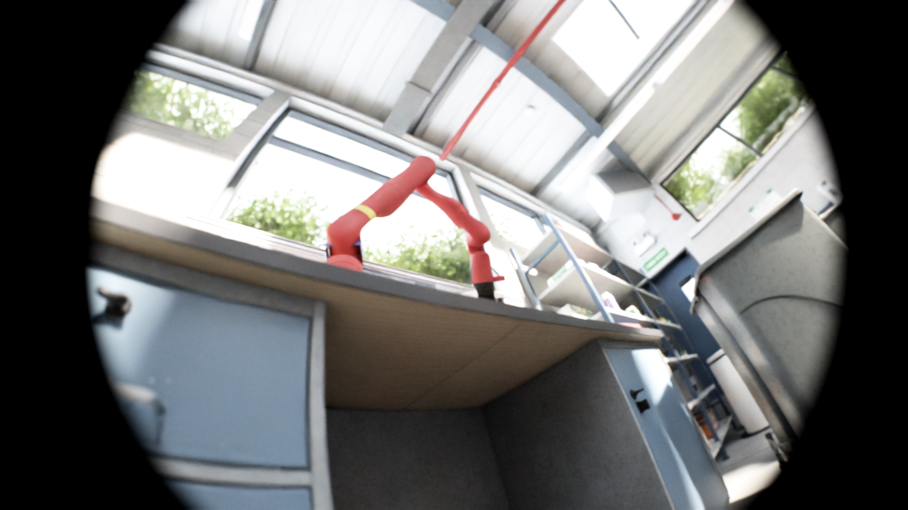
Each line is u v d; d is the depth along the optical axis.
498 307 0.524
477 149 3.022
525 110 2.752
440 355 0.588
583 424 0.714
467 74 2.384
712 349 2.679
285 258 0.329
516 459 0.852
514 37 2.198
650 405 0.695
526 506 0.748
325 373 0.551
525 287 1.981
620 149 3.150
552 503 0.685
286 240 1.070
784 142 2.139
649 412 0.665
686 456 0.617
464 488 0.779
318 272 0.348
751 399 1.331
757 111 5.632
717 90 2.859
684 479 0.535
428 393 0.774
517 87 2.571
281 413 0.245
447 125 2.752
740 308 0.624
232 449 0.189
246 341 0.270
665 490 0.469
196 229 0.264
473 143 2.957
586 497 0.614
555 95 2.506
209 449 0.175
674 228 3.334
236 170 1.232
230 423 0.204
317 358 0.315
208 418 0.192
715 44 2.335
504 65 2.377
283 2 1.500
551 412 0.812
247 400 0.230
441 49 1.977
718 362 1.625
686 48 2.066
